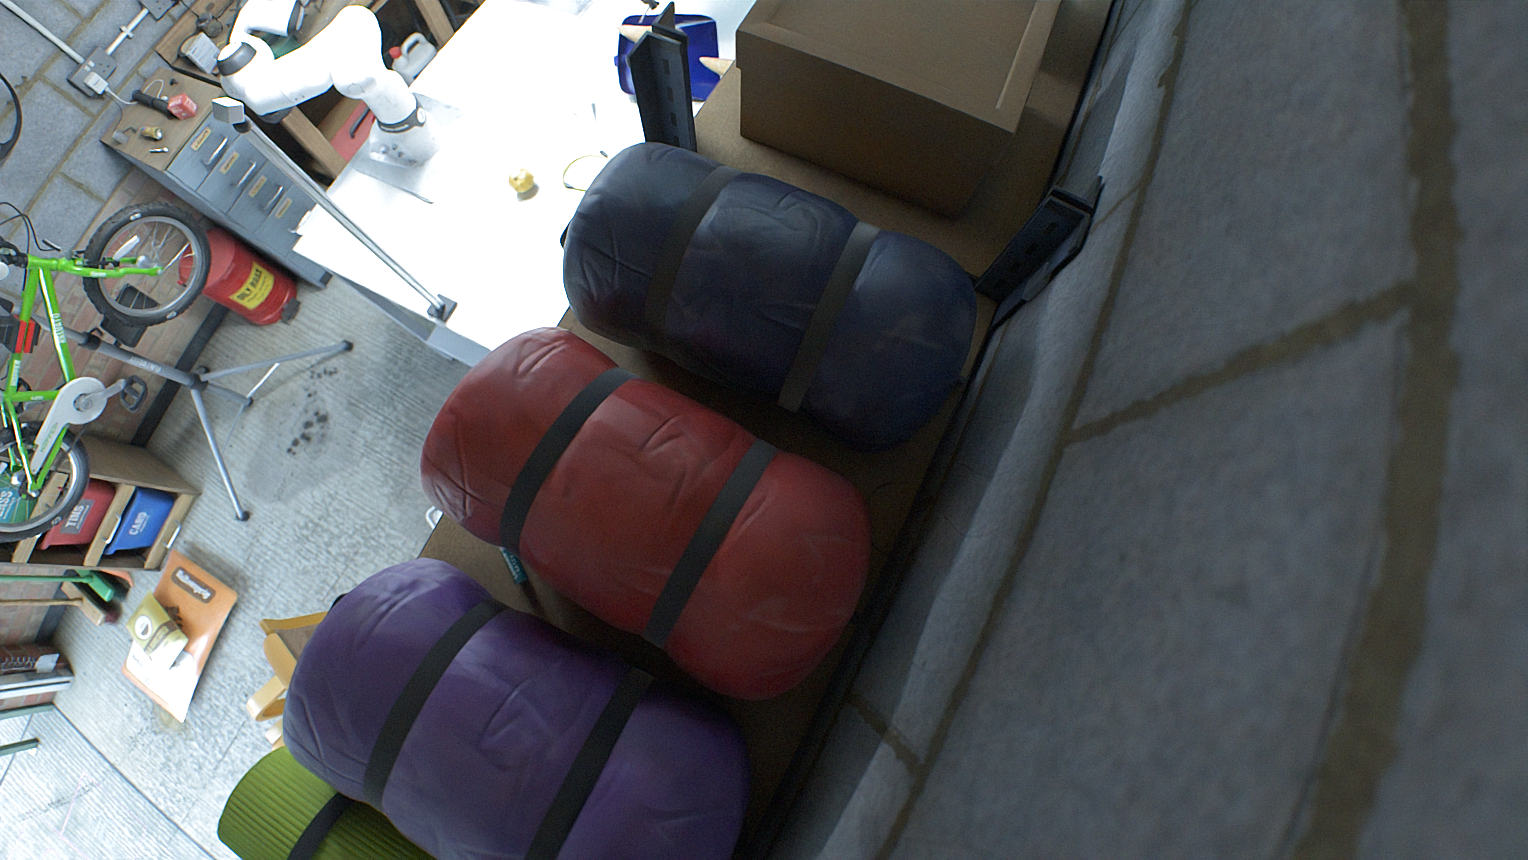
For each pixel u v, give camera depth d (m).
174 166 1.566
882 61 0.542
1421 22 0.157
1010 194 0.687
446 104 1.538
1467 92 0.131
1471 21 0.137
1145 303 0.316
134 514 1.971
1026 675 0.260
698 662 0.428
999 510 0.393
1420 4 0.159
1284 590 0.146
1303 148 0.214
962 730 0.291
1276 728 0.127
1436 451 0.114
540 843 0.369
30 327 1.143
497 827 0.369
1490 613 0.087
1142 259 0.345
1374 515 0.126
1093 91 0.690
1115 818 0.165
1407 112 0.154
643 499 0.418
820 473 0.466
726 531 0.416
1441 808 0.080
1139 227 0.370
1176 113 0.381
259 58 1.185
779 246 0.464
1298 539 0.149
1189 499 0.208
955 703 0.314
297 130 1.781
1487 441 0.101
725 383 0.541
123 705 2.007
